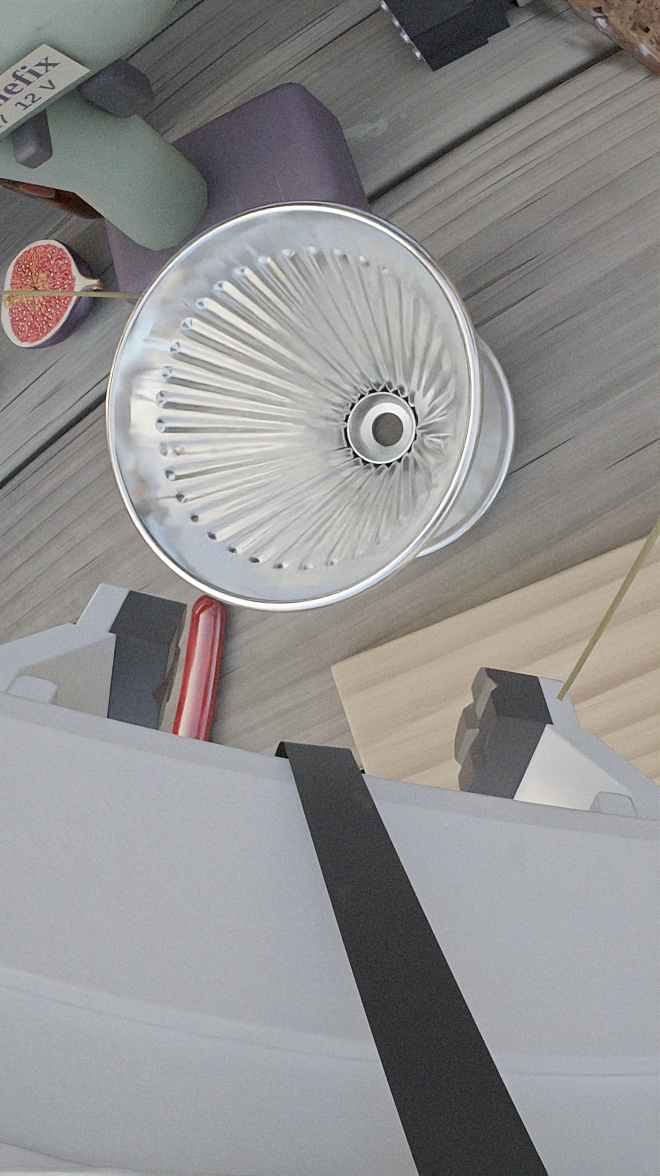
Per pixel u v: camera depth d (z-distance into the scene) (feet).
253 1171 0.164
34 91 0.596
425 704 1.015
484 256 1.020
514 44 0.981
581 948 0.245
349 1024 0.205
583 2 0.886
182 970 0.209
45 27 0.537
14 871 0.224
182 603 0.449
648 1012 0.223
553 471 1.002
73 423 1.307
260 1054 0.198
